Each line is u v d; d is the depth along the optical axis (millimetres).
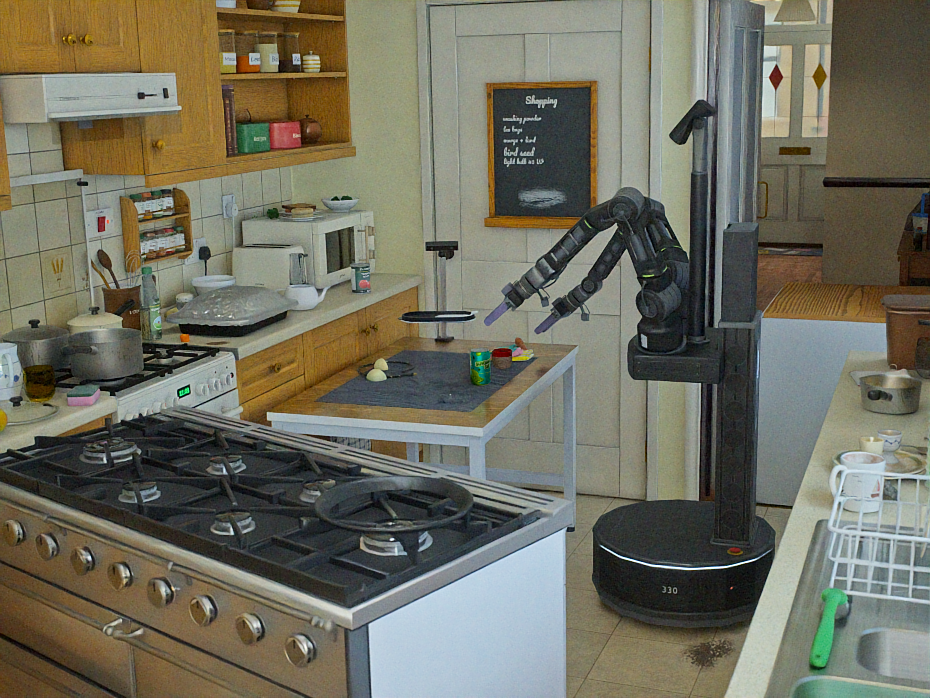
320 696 2022
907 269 6637
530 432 5179
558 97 4820
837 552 2064
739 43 5057
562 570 2376
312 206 4998
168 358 3717
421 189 5115
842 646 1773
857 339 4735
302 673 2042
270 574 2061
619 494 5099
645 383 4954
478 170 5021
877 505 2304
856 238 8345
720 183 4892
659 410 4953
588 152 4824
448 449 5333
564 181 4883
